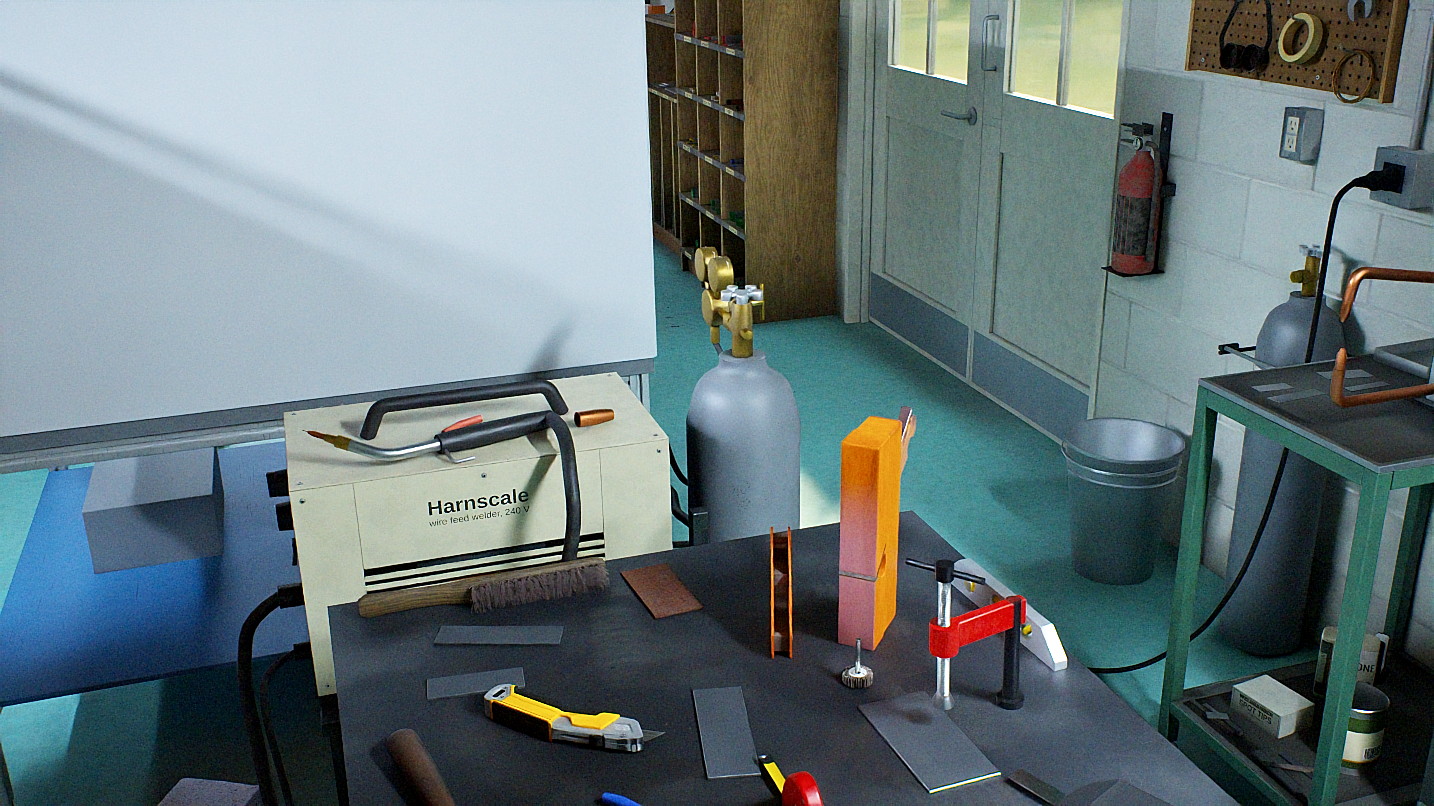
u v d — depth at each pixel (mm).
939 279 4880
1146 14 3377
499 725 1327
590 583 1589
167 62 2197
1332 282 2885
